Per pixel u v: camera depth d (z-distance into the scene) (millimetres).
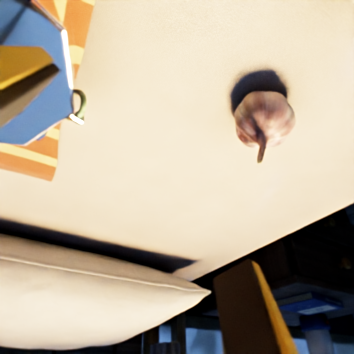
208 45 233
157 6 209
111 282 487
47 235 496
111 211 436
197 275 676
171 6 209
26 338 521
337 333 1578
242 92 269
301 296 812
